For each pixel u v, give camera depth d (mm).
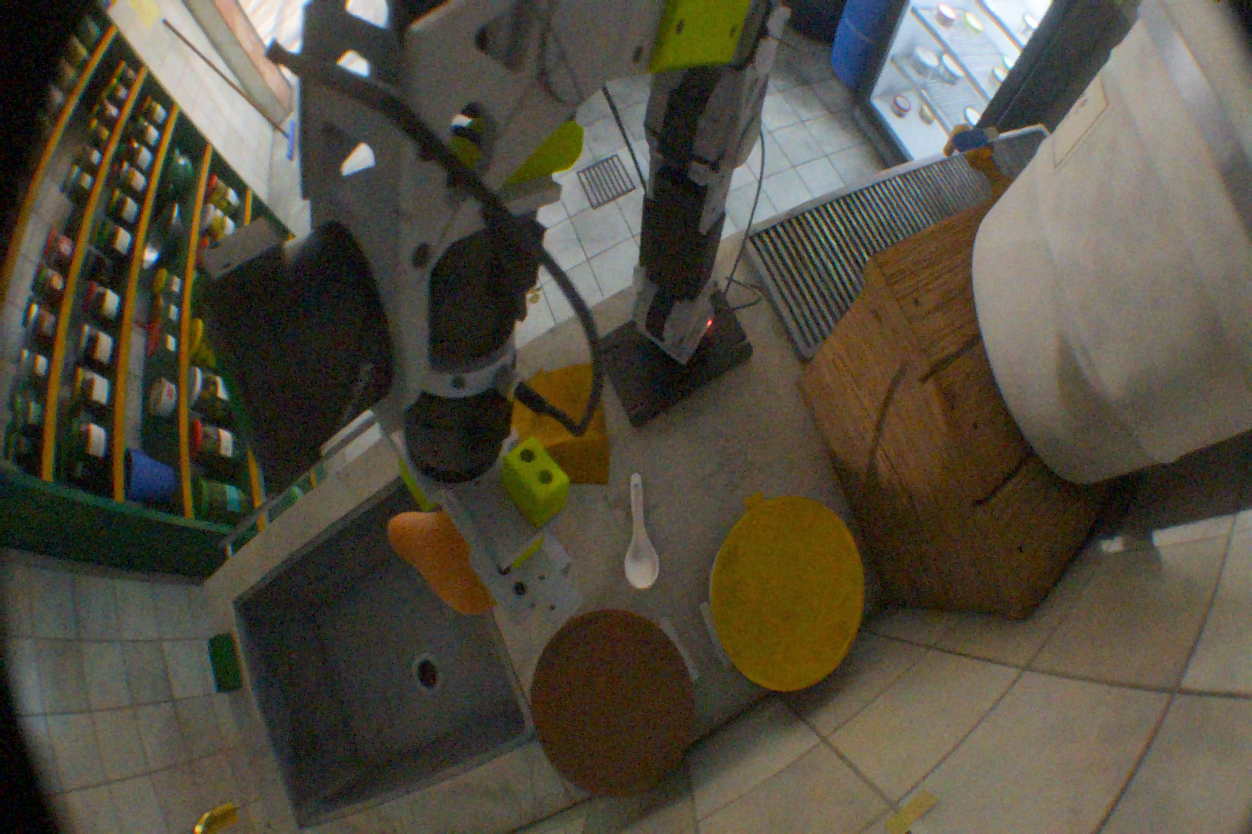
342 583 796
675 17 141
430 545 279
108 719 372
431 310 153
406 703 791
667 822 405
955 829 188
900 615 542
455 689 801
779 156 1767
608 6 104
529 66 98
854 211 700
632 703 454
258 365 81
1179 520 202
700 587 607
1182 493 217
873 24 1493
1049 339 262
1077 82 951
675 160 299
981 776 209
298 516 614
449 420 184
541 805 545
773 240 686
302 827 516
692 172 311
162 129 695
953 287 366
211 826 207
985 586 370
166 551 684
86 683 337
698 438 645
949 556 421
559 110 120
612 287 1632
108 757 328
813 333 658
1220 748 64
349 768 706
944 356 352
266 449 88
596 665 461
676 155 295
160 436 737
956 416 342
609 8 104
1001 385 332
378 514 657
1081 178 197
